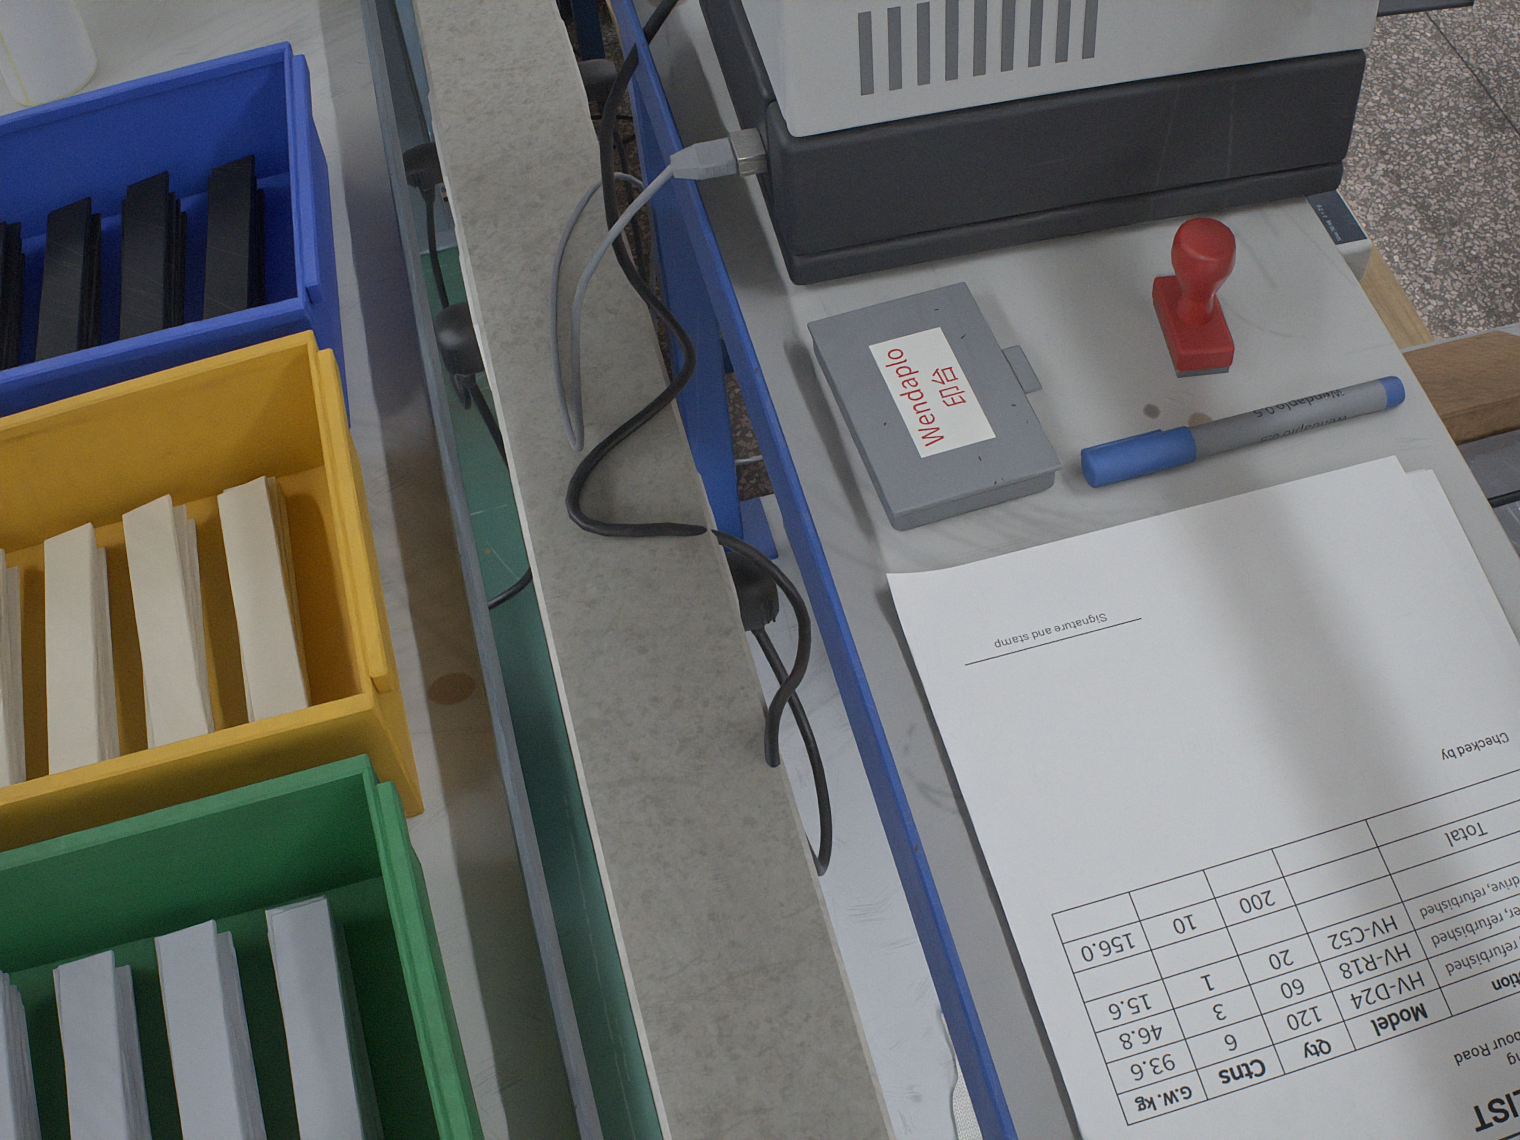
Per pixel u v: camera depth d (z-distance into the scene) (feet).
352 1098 1.786
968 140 2.328
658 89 2.636
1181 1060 1.862
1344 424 2.323
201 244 2.613
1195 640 2.146
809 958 2.572
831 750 4.069
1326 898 1.949
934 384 2.342
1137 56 2.257
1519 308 7.847
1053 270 2.508
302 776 1.827
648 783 2.749
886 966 3.774
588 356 3.230
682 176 2.448
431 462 2.360
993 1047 1.903
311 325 2.230
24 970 1.982
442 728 2.136
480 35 3.773
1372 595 2.161
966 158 2.354
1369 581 2.172
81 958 1.986
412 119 4.670
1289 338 2.411
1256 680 2.109
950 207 2.423
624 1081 3.643
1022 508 2.286
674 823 2.708
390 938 1.977
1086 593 2.195
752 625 3.203
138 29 2.959
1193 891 1.969
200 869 1.907
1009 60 2.225
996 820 2.038
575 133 3.566
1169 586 2.191
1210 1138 1.812
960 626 2.184
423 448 2.374
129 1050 1.891
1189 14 2.212
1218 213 2.550
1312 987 1.893
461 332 3.522
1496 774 2.011
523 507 3.055
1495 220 8.163
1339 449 2.301
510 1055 1.905
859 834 3.949
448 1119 1.618
